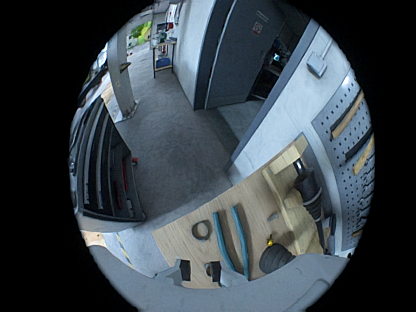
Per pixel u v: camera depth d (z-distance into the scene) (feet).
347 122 0.375
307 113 1.017
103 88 3.611
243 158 2.815
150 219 2.538
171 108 4.581
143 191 2.811
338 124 0.564
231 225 0.635
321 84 0.601
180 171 3.537
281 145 1.665
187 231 0.545
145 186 2.905
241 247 0.567
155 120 4.050
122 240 1.657
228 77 3.981
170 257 0.431
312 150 1.066
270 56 4.121
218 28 1.724
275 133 1.698
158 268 1.829
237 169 3.258
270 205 0.770
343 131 0.509
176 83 5.637
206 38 1.986
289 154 0.634
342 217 0.546
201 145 4.190
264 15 1.091
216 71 3.396
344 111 0.399
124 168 2.324
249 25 1.681
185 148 3.941
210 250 0.529
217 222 0.585
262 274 0.493
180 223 0.554
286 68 0.941
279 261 0.423
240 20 1.440
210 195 3.509
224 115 5.293
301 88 0.929
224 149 4.414
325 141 0.846
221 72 3.555
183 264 0.206
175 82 5.673
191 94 4.508
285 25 2.681
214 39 2.126
